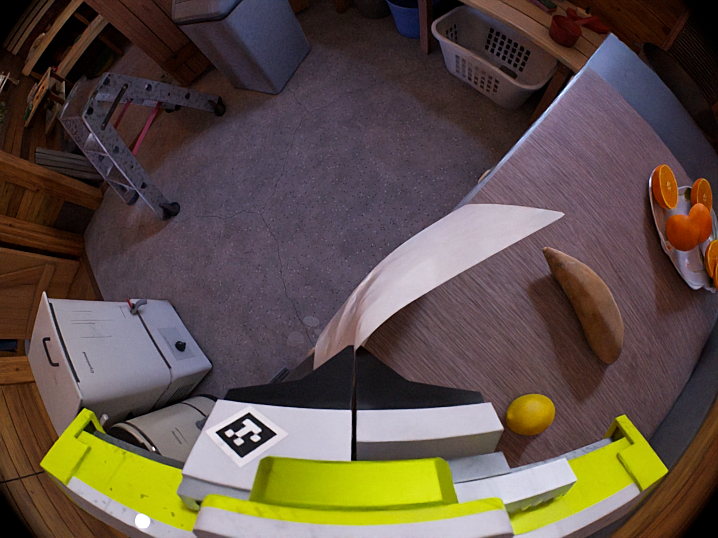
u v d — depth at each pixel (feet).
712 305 0.878
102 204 5.309
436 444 0.214
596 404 1.028
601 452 0.190
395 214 4.038
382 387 0.297
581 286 0.987
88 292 5.138
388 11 4.335
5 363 1.829
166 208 4.421
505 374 1.142
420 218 3.973
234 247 4.427
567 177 1.169
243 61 3.712
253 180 4.495
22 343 4.718
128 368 2.692
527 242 1.182
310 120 4.437
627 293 1.055
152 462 0.190
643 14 1.355
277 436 0.210
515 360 1.140
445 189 3.952
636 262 1.056
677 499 0.431
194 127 4.917
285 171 4.407
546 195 1.183
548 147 1.199
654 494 0.608
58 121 5.164
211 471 0.167
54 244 4.384
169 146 4.999
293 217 4.297
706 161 0.941
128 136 5.395
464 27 3.685
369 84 4.334
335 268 4.107
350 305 0.776
